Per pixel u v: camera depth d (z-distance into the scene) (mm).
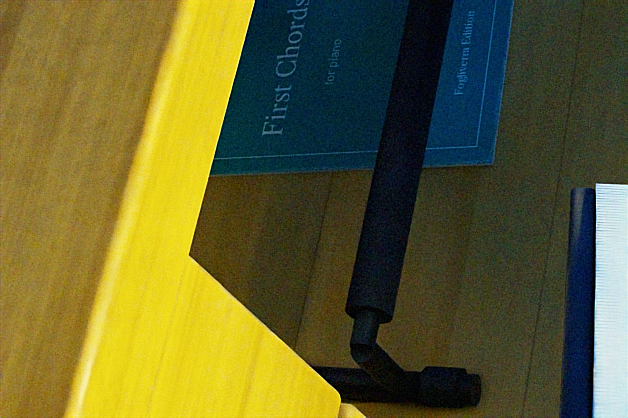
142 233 314
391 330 1134
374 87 1238
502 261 1123
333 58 1269
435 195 1173
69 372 297
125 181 314
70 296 305
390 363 1056
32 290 310
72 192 318
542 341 1080
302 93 1266
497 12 1223
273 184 1241
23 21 349
